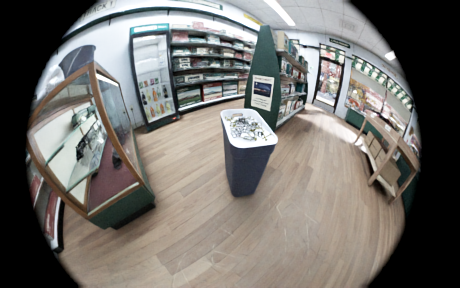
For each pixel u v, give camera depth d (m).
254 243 0.517
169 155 1.153
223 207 0.722
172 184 0.867
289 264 0.367
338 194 0.661
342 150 1.163
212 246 0.514
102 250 0.283
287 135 1.444
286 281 0.278
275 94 1.165
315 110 2.754
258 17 1.847
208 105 2.408
